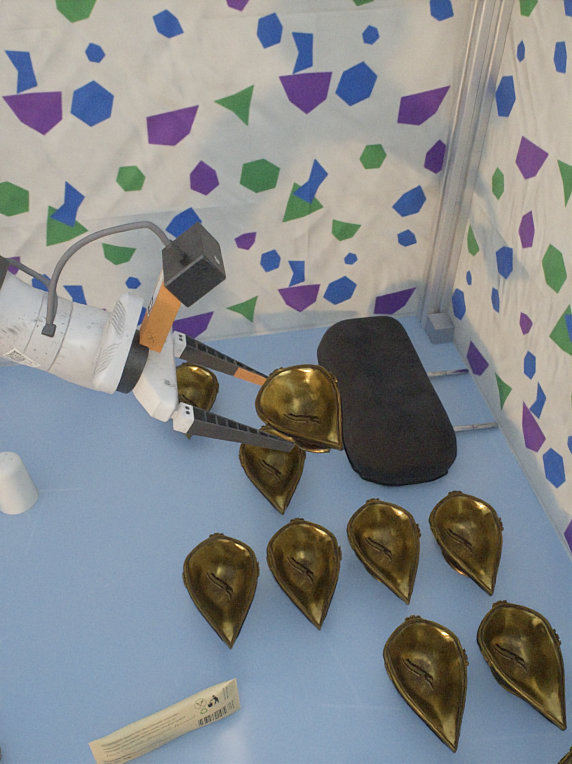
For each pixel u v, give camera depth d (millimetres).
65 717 820
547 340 953
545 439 993
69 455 1084
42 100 931
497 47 960
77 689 842
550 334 943
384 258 1215
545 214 917
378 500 957
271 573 950
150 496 1034
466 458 1088
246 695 840
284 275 1199
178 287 645
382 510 959
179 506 1022
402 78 1006
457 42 986
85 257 1102
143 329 697
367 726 817
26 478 994
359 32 951
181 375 1136
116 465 1072
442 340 1261
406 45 975
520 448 1070
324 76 982
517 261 1004
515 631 865
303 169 1072
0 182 995
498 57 970
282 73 968
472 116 1022
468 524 975
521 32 916
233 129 1008
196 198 1070
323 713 826
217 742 803
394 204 1145
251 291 1208
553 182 889
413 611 915
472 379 1206
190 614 909
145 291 1166
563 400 933
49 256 1088
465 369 1205
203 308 1213
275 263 1178
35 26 871
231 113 992
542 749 802
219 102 978
